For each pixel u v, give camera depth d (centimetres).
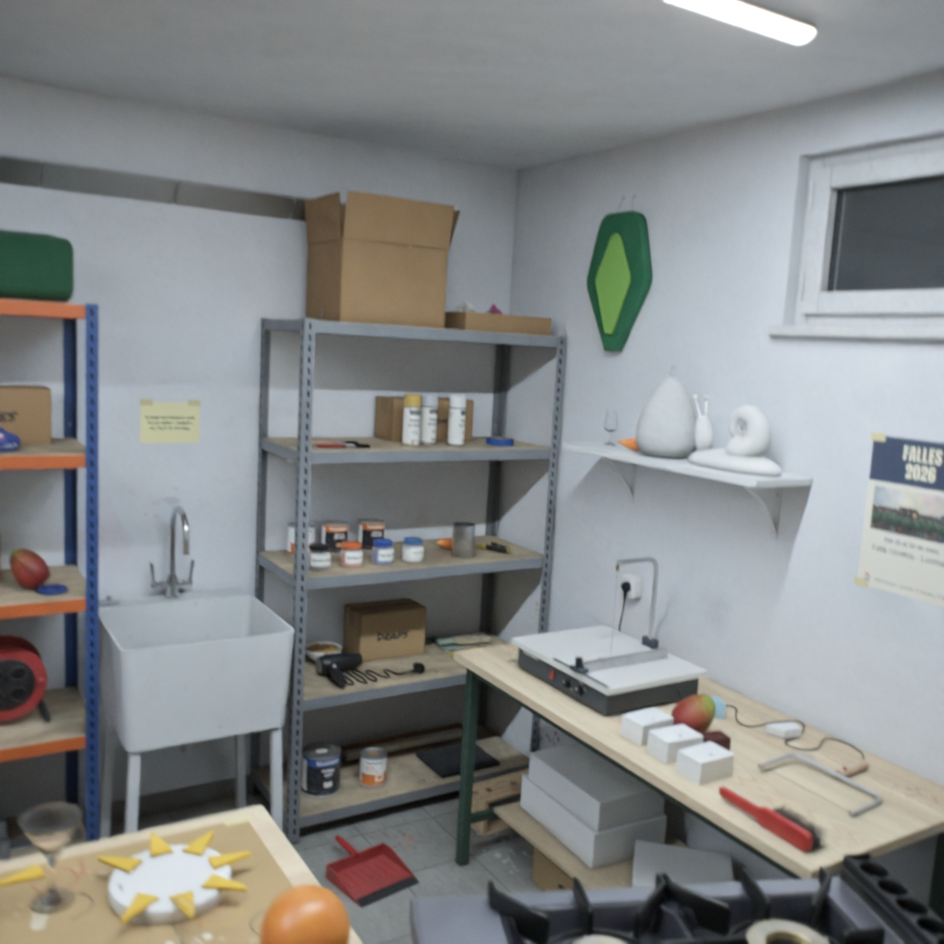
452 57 245.8
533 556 376.5
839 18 202.9
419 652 384.2
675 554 319.3
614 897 168.4
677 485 317.7
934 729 239.7
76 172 302.4
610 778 310.1
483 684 425.0
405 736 399.4
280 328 329.3
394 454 333.7
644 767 238.2
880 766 246.8
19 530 313.3
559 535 376.2
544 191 379.3
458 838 327.1
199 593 345.1
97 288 315.1
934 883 232.4
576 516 366.3
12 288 271.8
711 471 272.1
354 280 319.3
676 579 319.2
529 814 326.9
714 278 300.9
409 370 382.3
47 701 315.0
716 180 299.2
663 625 325.3
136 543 334.4
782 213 277.1
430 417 357.7
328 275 325.6
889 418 248.5
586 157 355.5
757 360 286.6
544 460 383.8
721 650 302.2
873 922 165.3
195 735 295.8
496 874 323.4
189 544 319.3
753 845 207.4
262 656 302.4
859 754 253.8
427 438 358.7
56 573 310.4
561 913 163.6
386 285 325.7
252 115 323.7
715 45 224.8
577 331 362.9
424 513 396.1
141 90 298.2
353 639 373.5
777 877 284.7
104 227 313.4
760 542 287.3
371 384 374.1
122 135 312.2
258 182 338.4
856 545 258.1
